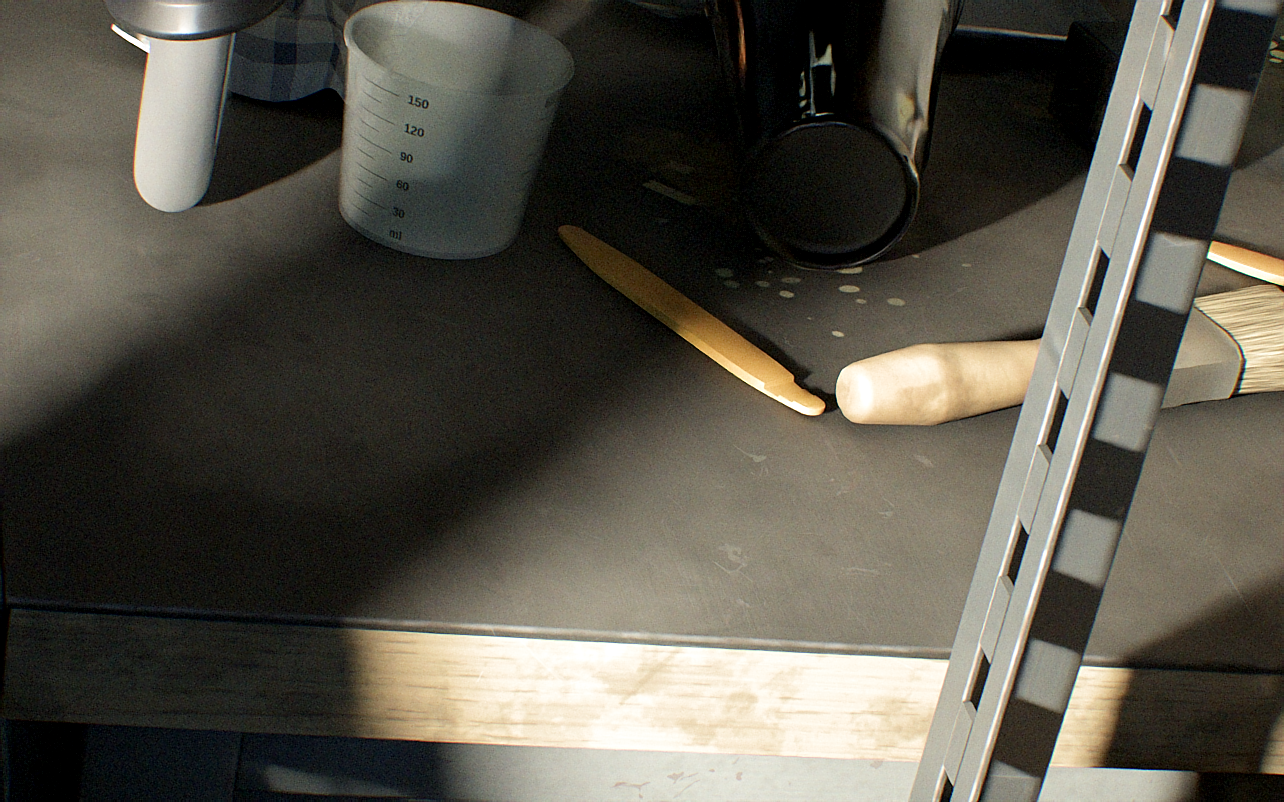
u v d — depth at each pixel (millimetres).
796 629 882
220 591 842
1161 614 928
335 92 1134
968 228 1139
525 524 903
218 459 900
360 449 921
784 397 993
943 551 936
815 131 1057
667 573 895
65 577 833
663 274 1058
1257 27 748
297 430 923
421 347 981
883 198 1070
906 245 1116
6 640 829
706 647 871
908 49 1095
